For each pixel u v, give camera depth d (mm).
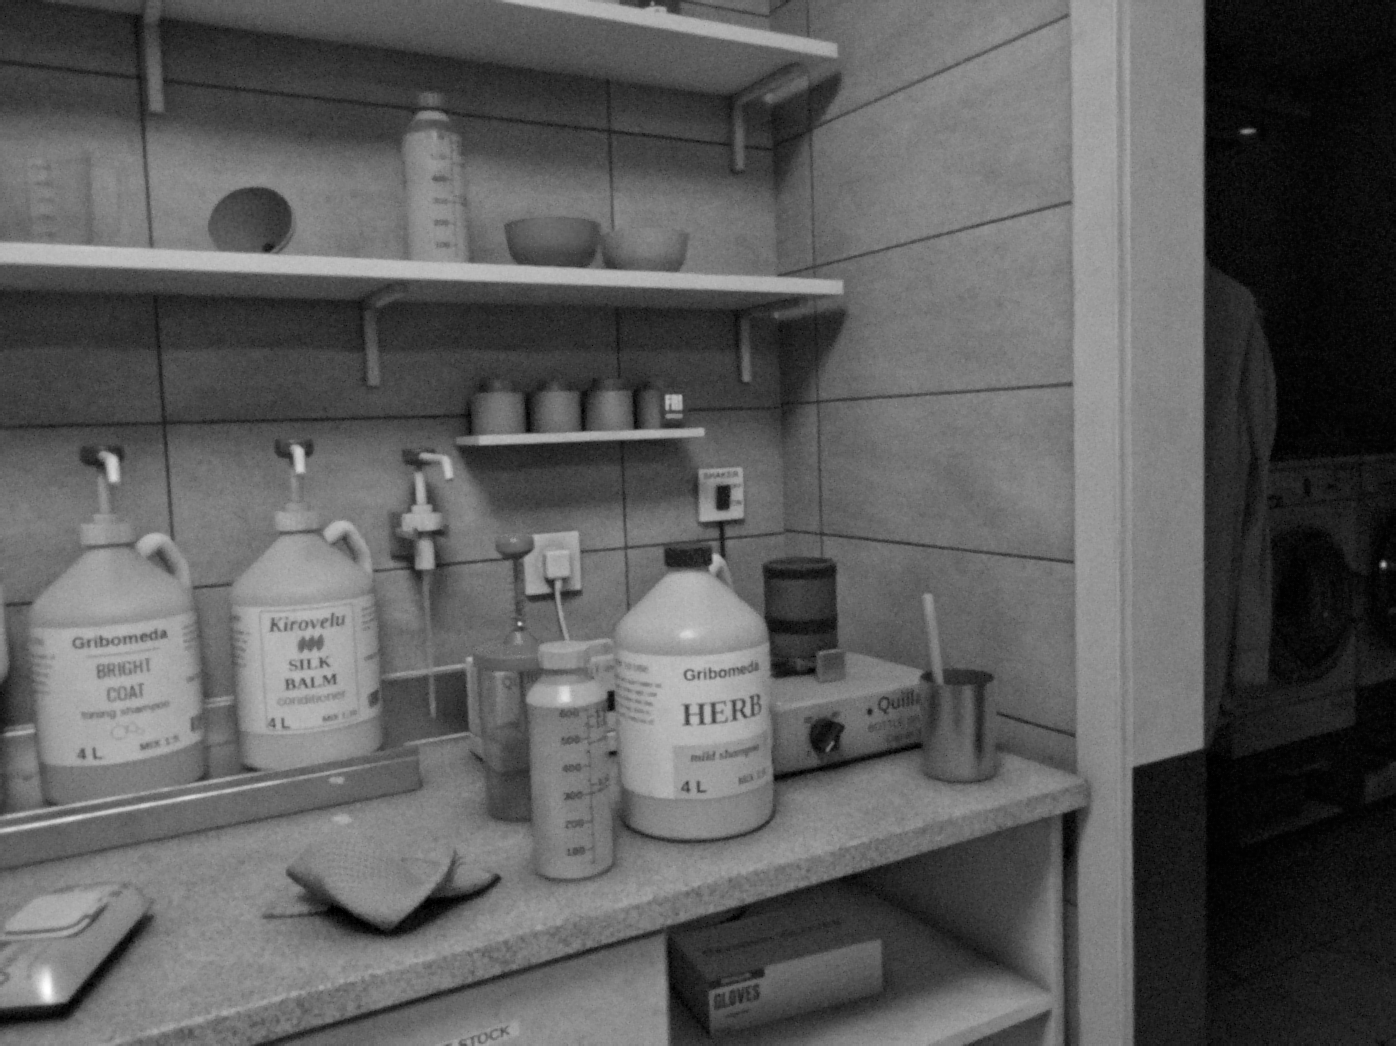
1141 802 1184
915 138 1407
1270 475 3103
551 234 1330
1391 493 3420
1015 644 1314
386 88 1398
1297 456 3432
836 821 1100
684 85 1581
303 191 1355
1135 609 1166
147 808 1108
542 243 1333
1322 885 2968
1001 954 1317
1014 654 1317
